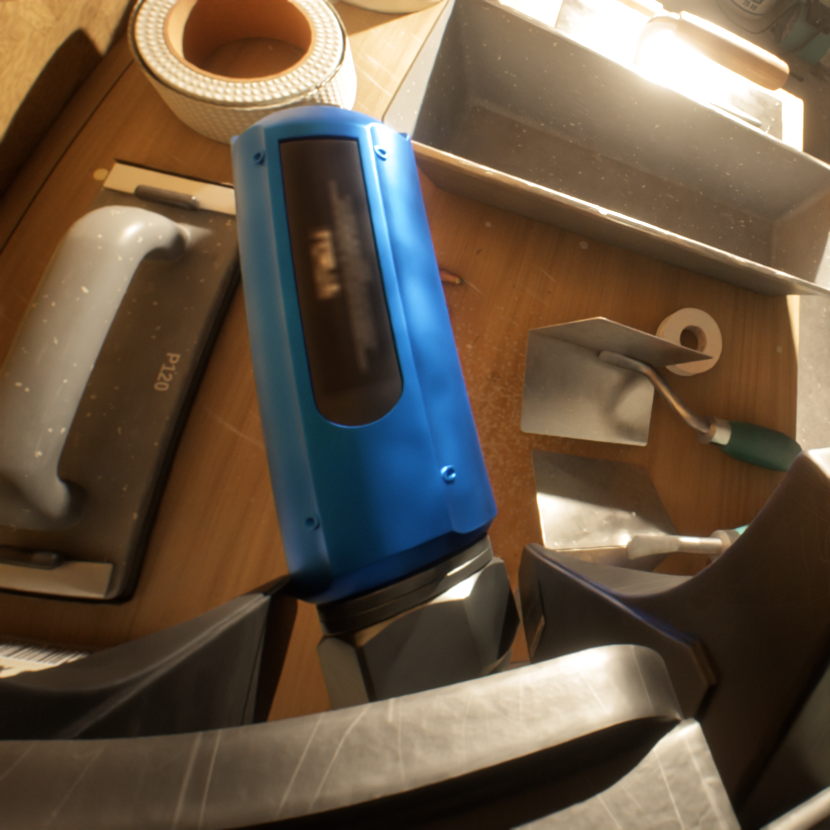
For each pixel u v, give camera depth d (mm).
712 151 419
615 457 343
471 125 361
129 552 191
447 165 265
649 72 472
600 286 380
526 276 351
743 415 411
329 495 83
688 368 378
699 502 365
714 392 403
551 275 361
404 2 354
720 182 452
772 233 494
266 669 72
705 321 401
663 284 411
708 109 383
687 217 443
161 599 199
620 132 400
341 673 82
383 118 249
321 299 93
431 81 294
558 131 397
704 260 374
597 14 469
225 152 273
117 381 207
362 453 87
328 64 279
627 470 329
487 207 352
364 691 78
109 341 210
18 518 152
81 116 237
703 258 368
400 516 86
